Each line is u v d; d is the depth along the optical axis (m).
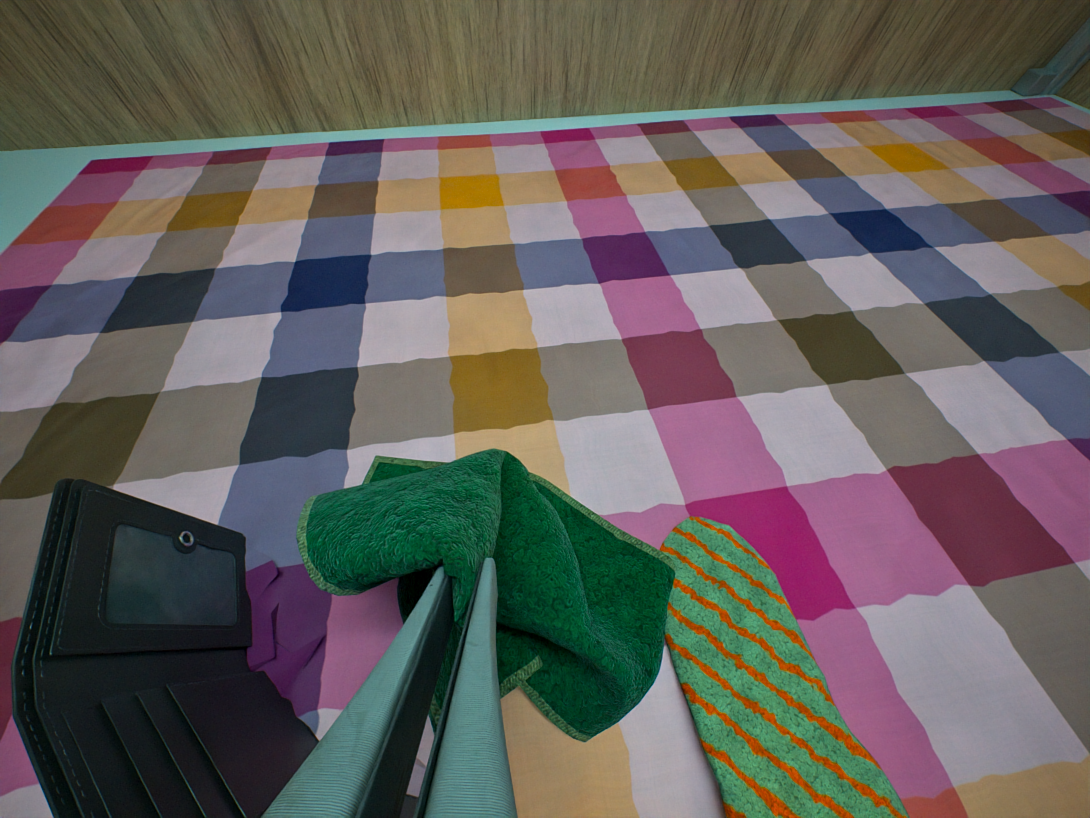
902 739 0.169
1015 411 0.265
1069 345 0.299
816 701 0.169
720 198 0.414
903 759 0.165
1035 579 0.205
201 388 0.270
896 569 0.207
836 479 0.236
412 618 0.096
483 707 0.074
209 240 0.365
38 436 0.248
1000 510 0.226
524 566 0.167
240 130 0.483
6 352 0.287
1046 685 0.180
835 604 0.198
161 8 0.387
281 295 0.324
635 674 0.154
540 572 0.163
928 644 0.188
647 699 0.176
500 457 0.177
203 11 0.394
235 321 0.306
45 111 0.438
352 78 0.458
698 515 0.223
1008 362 0.289
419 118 0.503
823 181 0.436
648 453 0.245
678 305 0.321
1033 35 0.538
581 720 0.164
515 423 0.256
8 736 0.167
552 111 0.521
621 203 0.407
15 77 0.412
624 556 0.198
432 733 0.168
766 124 0.519
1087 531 0.219
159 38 0.405
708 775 0.162
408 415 0.259
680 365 0.285
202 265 0.345
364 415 0.259
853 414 0.262
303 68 0.443
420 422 0.256
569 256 0.356
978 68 0.564
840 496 0.230
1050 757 0.166
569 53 0.471
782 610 0.188
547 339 0.298
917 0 0.483
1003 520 0.223
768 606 0.190
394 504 0.132
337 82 0.459
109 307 0.314
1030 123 0.528
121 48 0.406
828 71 0.535
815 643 0.188
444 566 0.108
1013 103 0.566
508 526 0.178
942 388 0.275
